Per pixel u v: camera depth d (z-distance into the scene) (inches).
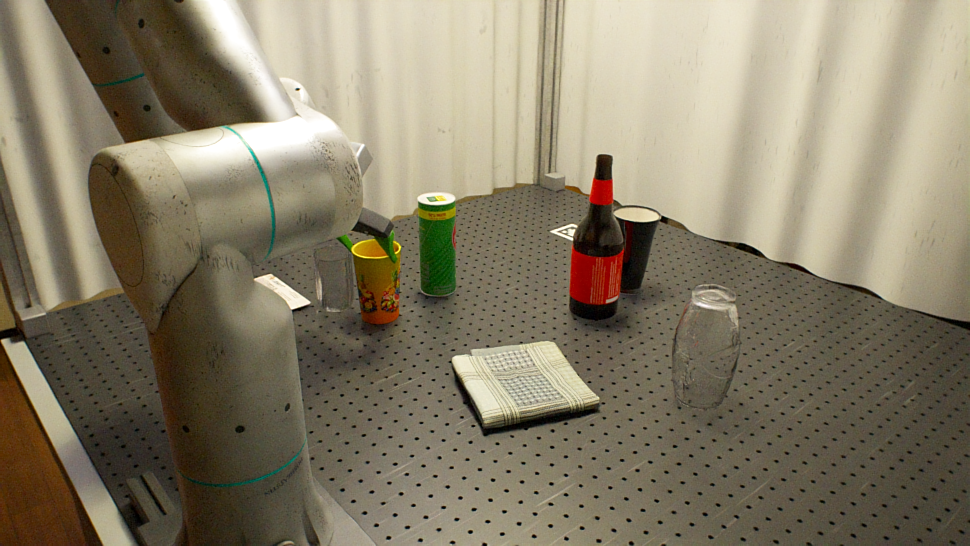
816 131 55.80
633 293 54.66
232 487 26.83
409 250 61.84
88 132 50.11
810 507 34.89
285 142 24.78
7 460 85.35
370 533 33.13
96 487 35.80
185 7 25.61
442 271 53.30
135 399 42.18
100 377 44.17
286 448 27.58
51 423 40.30
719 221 63.68
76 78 48.59
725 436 39.67
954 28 47.17
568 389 42.13
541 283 56.30
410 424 40.34
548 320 51.06
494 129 73.67
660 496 35.46
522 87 73.84
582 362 46.22
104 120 50.22
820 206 57.05
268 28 55.27
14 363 45.68
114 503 34.83
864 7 51.14
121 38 31.60
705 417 41.18
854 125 53.15
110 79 32.41
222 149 23.49
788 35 55.73
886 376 45.12
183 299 23.52
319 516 30.53
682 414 41.41
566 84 73.10
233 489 26.88
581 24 70.33
